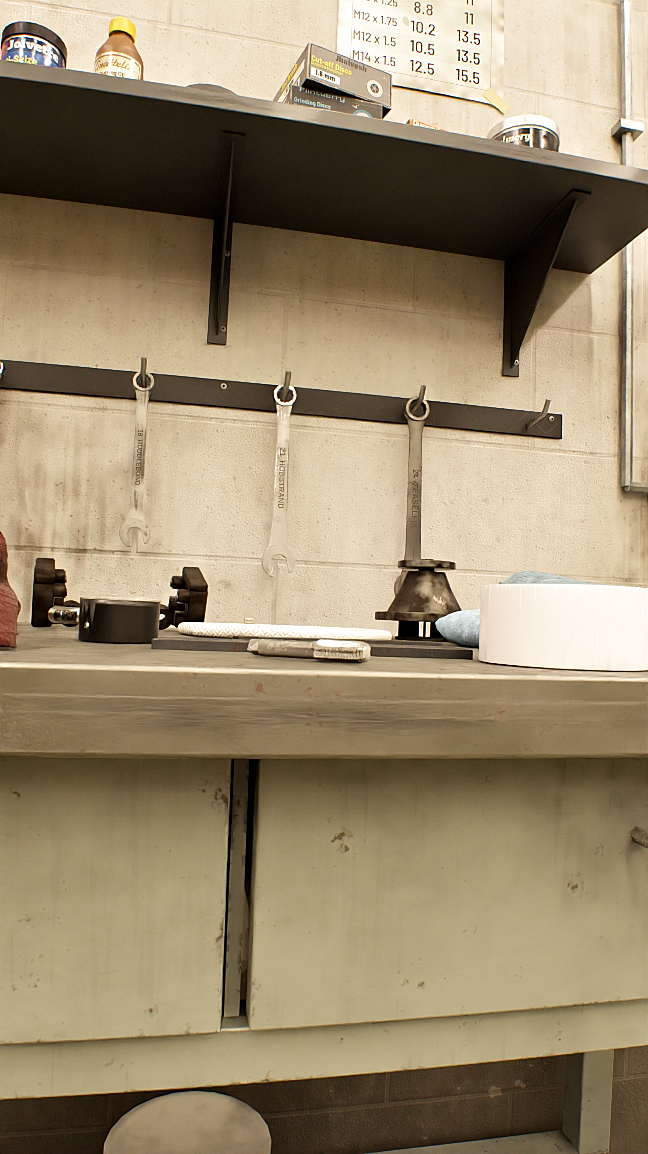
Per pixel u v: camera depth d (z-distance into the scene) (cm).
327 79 88.3
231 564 105.9
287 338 108.9
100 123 85.9
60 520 101.5
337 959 37.3
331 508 109.1
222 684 31.8
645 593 40.1
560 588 39.3
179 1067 36.5
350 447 110.1
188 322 106.1
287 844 37.1
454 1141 108.7
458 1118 109.0
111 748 30.8
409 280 113.1
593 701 35.3
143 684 31.2
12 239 101.7
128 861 35.5
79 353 102.9
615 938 40.4
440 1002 38.3
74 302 103.1
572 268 117.5
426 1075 108.3
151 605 50.4
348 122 85.9
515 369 115.6
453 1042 39.4
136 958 35.4
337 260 111.0
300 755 32.4
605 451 118.5
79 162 93.9
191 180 97.3
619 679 35.7
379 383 111.4
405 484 111.6
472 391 114.4
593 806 40.5
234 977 38.4
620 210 100.0
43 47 85.3
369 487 110.4
